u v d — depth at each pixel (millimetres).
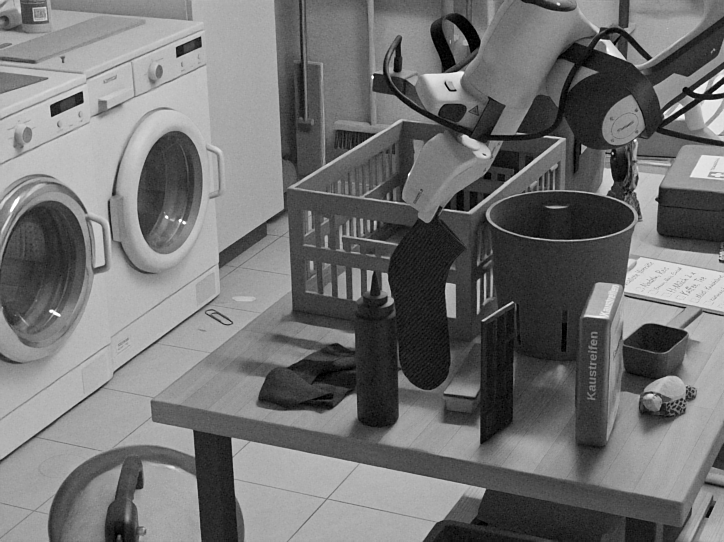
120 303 4136
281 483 3603
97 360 4035
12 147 3574
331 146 5408
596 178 2830
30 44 4078
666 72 1731
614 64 1732
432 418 2028
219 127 4619
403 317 1956
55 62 3928
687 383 2108
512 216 2275
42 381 3817
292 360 2205
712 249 2577
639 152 3035
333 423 2021
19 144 3597
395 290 1945
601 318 1877
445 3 4952
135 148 4043
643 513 1840
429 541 2536
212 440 2129
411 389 2109
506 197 2267
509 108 1774
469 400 2027
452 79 1801
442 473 1940
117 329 4140
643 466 1896
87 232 3830
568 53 1773
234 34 4627
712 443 1949
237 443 3792
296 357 2214
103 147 3962
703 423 1998
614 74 1722
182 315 4455
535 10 1718
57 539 2967
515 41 1733
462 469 1925
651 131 1764
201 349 4314
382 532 3392
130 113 4057
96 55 3989
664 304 2365
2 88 3678
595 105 1720
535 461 1914
